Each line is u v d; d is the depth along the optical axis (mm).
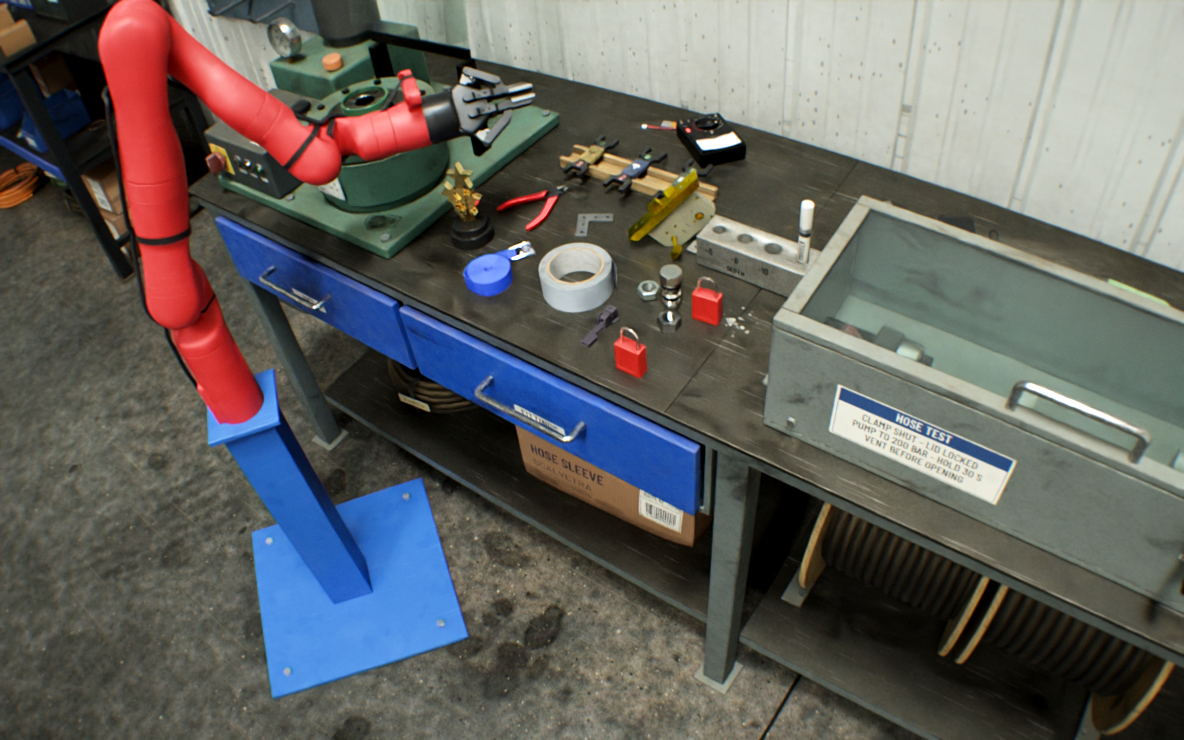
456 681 1727
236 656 1802
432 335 1339
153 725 1686
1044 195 1290
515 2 1740
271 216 1509
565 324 1218
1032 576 855
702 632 1753
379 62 1515
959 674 1433
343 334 2538
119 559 2018
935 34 1232
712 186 1386
